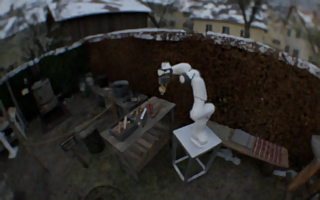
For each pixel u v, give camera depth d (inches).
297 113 49.89
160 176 67.33
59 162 66.69
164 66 58.53
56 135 88.53
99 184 59.64
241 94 67.20
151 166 73.15
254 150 56.92
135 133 50.56
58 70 120.74
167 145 87.11
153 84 102.11
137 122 55.29
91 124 76.68
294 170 50.51
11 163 46.40
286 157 47.30
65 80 134.35
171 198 55.49
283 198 38.00
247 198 47.99
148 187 61.20
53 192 45.81
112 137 48.37
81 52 140.29
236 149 60.48
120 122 50.92
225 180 61.31
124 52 106.45
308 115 40.91
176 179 65.40
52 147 76.65
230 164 70.16
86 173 64.43
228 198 51.19
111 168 70.24
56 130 93.75
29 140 75.89
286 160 45.67
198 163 69.28
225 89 72.95
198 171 68.93
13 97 69.53
